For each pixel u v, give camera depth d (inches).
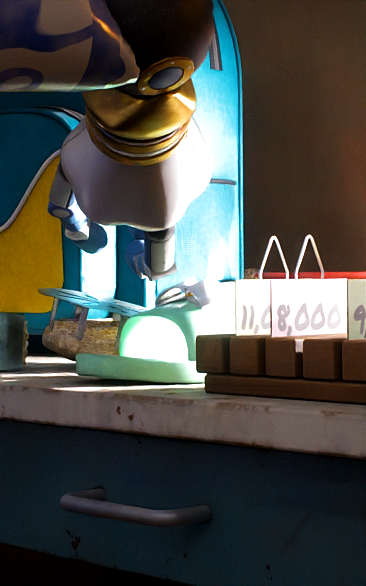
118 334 42.42
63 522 38.30
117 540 36.71
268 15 62.52
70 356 44.06
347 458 31.12
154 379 37.49
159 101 28.79
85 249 37.86
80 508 35.35
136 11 27.21
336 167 59.90
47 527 38.81
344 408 30.56
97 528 37.28
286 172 61.95
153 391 35.51
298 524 32.17
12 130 51.05
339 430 29.70
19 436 39.63
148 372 37.46
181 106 29.42
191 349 37.76
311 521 31.89
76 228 36.92
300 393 32.57
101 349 43.04
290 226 61.85
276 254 62.48
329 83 60.08
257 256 63.31
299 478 32.12
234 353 34.07
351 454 29.49
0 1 25.61
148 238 34.13
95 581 71.91
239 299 34.62
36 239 50.10
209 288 39.15
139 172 32.15
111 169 32.24
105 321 43.01
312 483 31.84
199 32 27.85
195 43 27.88
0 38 25.67
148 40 27.33
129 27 27.26
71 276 49.38
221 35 53.07
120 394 34.84
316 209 60.75
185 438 33.11
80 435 37.70
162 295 40.16
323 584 31.67
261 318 35.17
